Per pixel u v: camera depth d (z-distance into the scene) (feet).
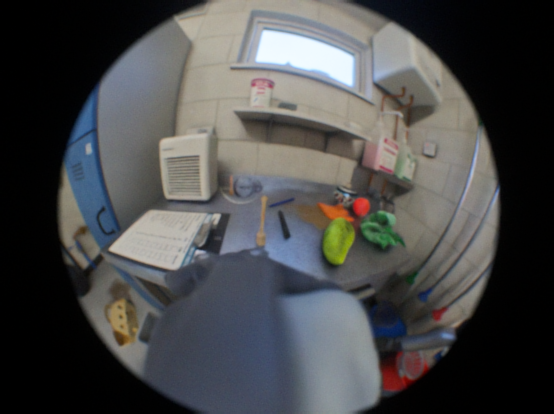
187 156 1.123
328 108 1.670
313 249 0.926
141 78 0.405
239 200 1.543
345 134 1.645
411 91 0.905
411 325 1.015
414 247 1.837
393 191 2.622
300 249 0.915
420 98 0.899
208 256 0.229
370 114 1.705
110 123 0.346
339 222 0.939
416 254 1.741
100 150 0.342
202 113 1.476
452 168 0.905
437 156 1.200
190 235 0.832
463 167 0.664
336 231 0.862
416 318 1.014
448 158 0.951
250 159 1.978
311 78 1.379
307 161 2.099
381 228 1.071
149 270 0.471
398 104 1.520
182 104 1.301
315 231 1.144
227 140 1.778
